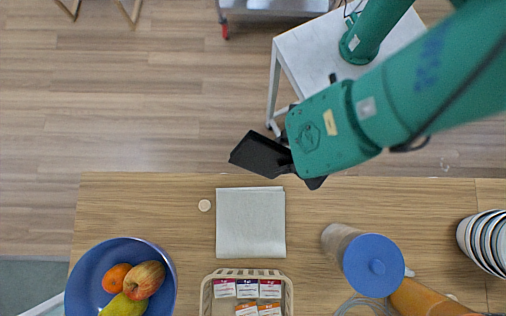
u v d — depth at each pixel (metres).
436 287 0.448
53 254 1.287
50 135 1.379
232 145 1.365
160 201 0.473
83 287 0.407
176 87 1.415
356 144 0.177
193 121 1.385
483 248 0.383
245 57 1.439
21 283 1.268
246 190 0.471
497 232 0.365
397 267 0.312
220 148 1.363
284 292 0.445
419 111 0.127
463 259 0.455
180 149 1.363
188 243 0.462
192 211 0.470
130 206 0.472
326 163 0.210
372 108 0.147
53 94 1.413
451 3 0.138
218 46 1.450
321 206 0.470
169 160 1.355
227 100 1.402
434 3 1.482
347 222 0.465
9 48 1.456
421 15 1.471
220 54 1.442
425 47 0.117
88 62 1.440
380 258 0.312
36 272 1.275
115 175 0.481
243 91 1.409
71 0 1.499
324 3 1.241
